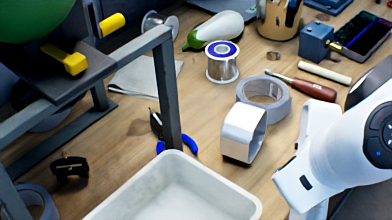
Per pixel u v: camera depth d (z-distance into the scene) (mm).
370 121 389
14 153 819
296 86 913
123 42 1101
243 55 1028
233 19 1032
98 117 879
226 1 1205
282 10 988
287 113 859
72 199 729
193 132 841
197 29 1029
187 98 918
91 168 783
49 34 538
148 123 866
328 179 488
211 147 808
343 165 427
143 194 691
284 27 1028
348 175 431
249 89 893
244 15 1139
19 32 465
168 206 708
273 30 1041
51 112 494
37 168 787
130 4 1123
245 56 1024
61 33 555
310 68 953
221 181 653
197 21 1161
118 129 858
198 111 886
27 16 436
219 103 901
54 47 529
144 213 699
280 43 1061
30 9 426
